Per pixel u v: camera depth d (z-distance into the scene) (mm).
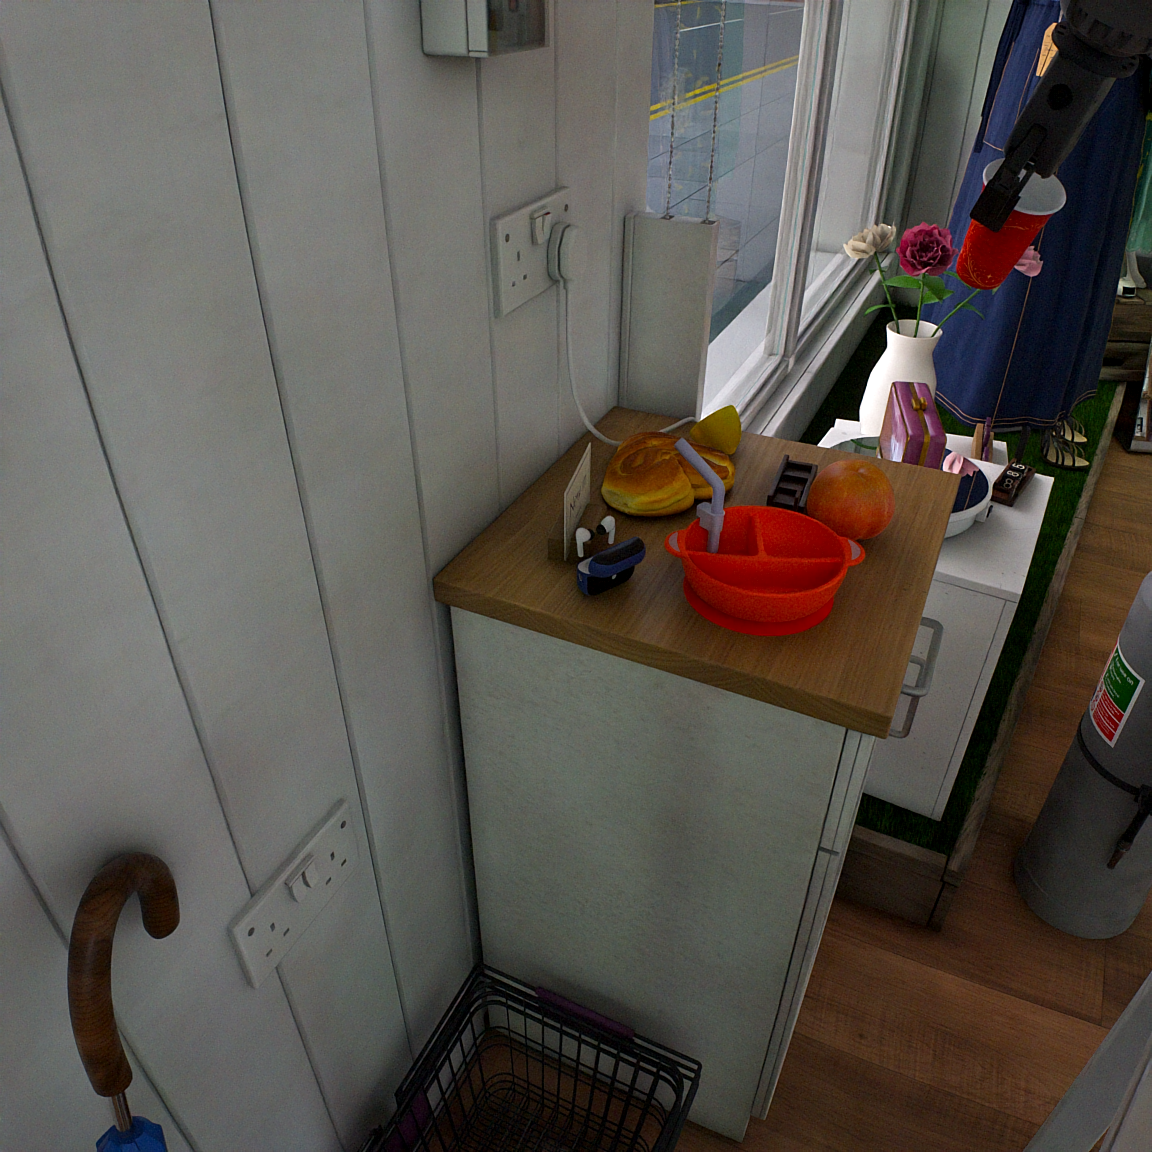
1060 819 1403
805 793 812
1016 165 756
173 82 479
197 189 515
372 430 727
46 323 452
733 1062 1101
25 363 448
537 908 1108
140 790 598
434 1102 1212
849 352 2995
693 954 1017
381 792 894
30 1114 570
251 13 512
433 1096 1203
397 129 660
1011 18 1716
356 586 762
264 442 620
